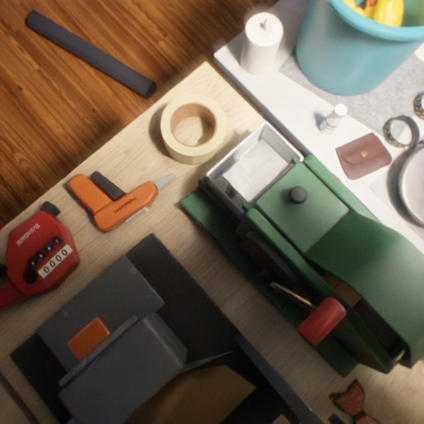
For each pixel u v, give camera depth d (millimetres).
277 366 592
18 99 1636
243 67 820
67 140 1600
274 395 569
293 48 837
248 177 511
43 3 1730
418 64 825
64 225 626
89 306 580
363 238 434
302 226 468
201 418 368
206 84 687
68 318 577
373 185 774
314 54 736
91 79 1656
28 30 1702
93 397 443
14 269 583
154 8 1727
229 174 511
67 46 1625
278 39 726
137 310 579
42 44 1689
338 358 572
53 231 595
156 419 435
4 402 581
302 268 458
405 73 821
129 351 453
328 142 793
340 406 576
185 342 584
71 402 442
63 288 615
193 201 620
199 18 1717
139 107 1631
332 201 474
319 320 363
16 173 1571
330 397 581
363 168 774
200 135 668
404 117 779
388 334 532
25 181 1564
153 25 1709
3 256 625
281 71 821
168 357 452
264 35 729
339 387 586
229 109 678
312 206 473
